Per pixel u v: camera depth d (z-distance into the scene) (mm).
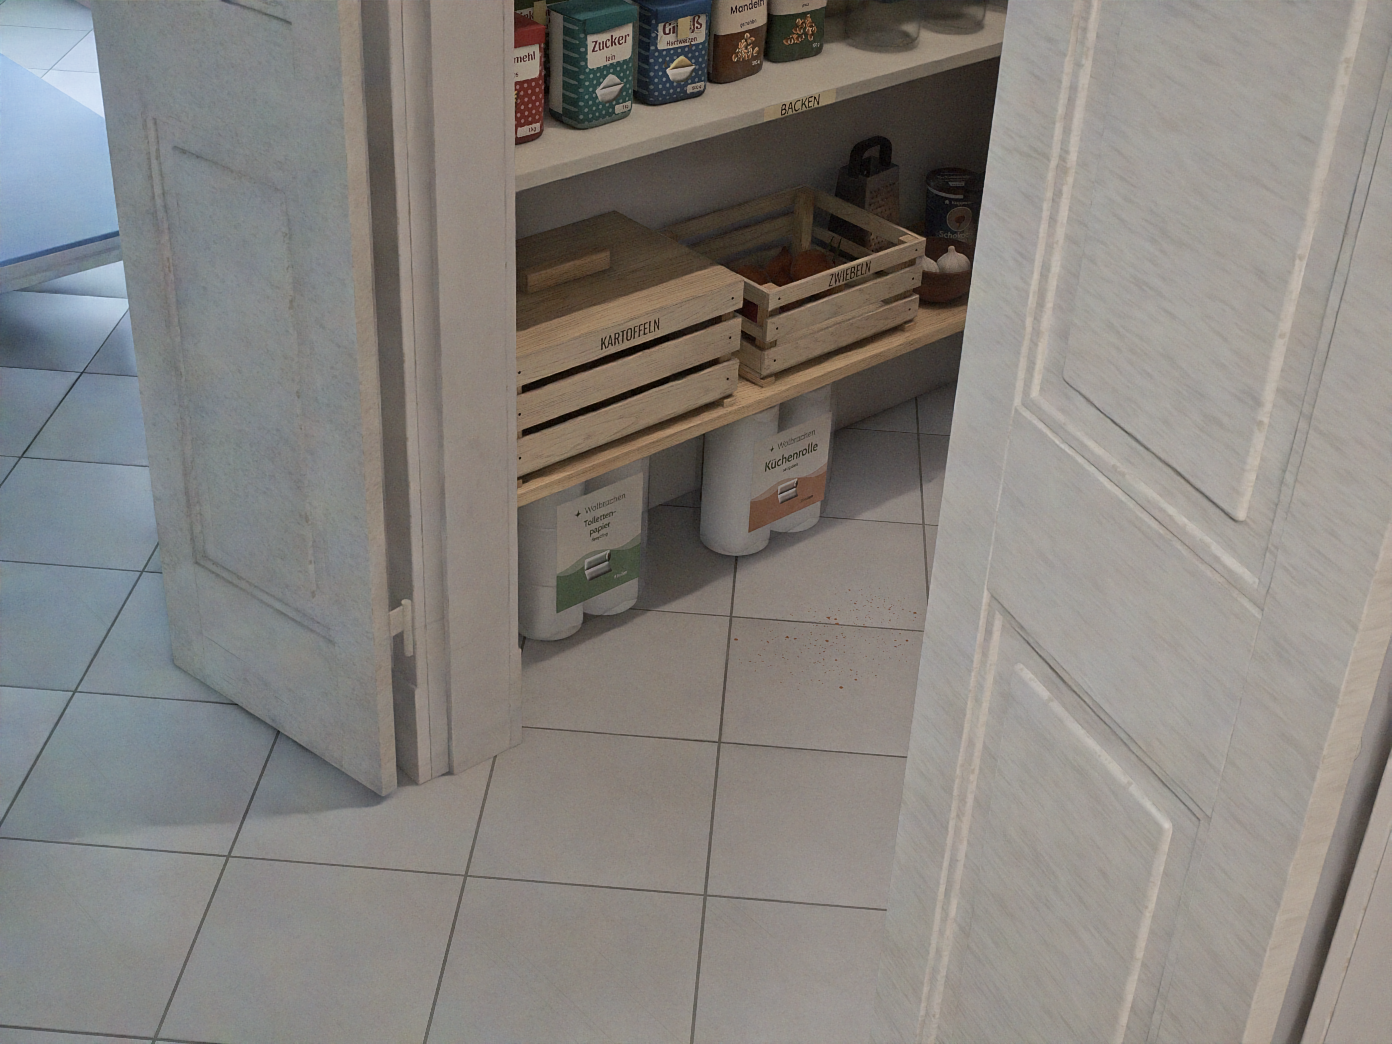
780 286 2865
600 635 2827
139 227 2312
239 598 2512
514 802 2506
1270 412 1118
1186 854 1282
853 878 2413
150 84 2181
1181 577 1213
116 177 2301
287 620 2457
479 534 2377
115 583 2885
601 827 2473
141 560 2939
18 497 3074
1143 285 1200
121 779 2510
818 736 2650
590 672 2750
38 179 3563
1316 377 1068
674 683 2737
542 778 2549
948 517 1476
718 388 2662
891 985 1734
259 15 2008
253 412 2323
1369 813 1363
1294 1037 1490
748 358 2745
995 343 1366
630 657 2785
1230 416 1145
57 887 2337
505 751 2593
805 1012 2220
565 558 2733
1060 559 1340
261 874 2372
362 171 2035
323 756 2537
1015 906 1502
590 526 2739
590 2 2346
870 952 2306
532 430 2571
